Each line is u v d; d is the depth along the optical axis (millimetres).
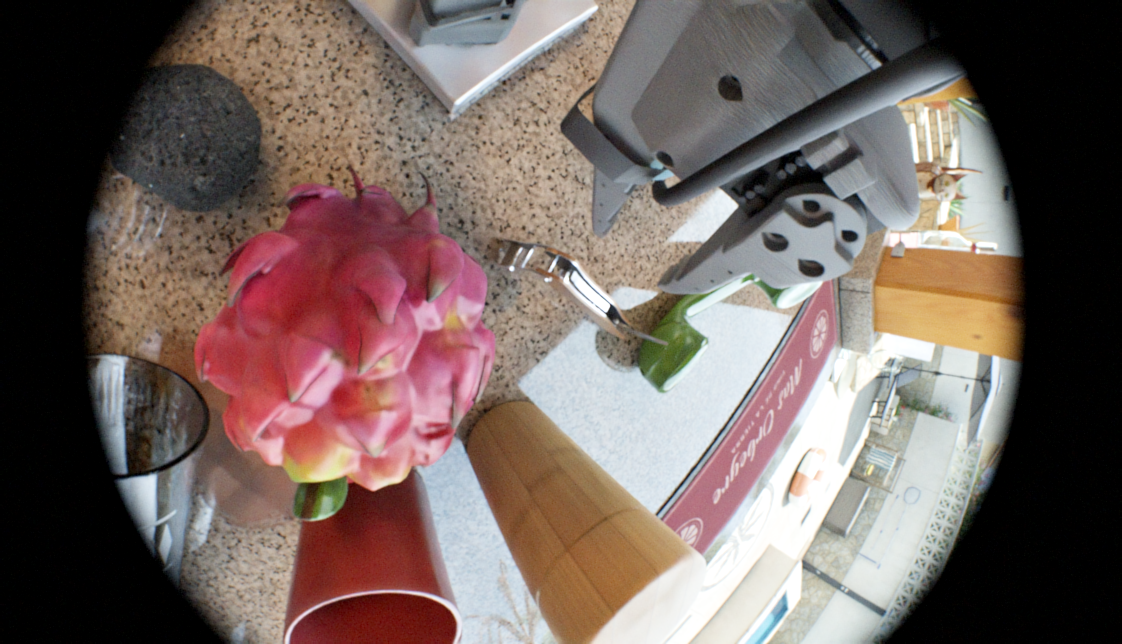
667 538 108
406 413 89
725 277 99
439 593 112
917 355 493
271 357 74
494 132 188
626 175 81
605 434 273
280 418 71
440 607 136
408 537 132
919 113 1734
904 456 5428
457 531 217
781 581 3055
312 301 80
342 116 147
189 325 124
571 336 239
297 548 119
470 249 193
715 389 348
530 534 124
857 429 5197
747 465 427
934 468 4776
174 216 113
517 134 195
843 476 5503
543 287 221
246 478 144
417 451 101
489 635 250
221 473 136
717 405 357
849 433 4771
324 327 76
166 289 115
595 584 93
